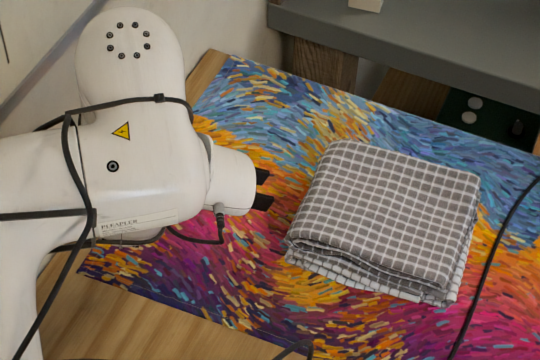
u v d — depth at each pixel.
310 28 1.468
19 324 0.668
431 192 1.092
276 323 1.064
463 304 1.085
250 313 1.071
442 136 1.230
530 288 1.100
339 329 1.062
